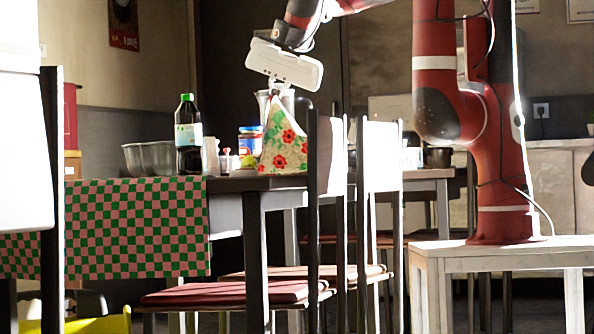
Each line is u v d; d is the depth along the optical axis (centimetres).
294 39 376.6
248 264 313.0
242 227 336.3
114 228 313.8
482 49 360.4
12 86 166.8
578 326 382.2
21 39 407.8
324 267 404.3
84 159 722.4
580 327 381.9
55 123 175.6
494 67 361.0
